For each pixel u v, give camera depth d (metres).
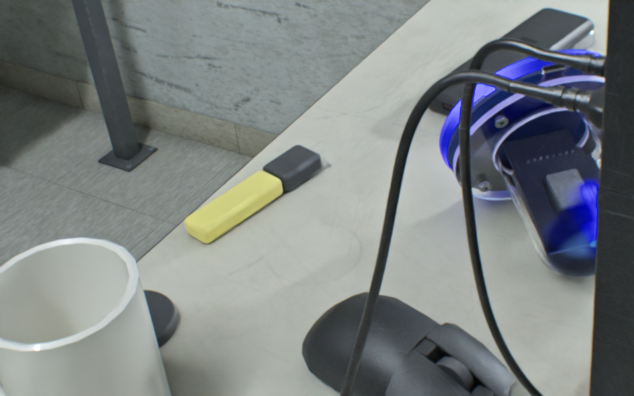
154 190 2.033
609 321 0.296
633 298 0.286
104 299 0.533
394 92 0.771
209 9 1.927
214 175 2.049
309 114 0.761
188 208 1.969
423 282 0.595
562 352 0.537
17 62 2.397
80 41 2.213
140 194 2.028
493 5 0.864
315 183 0.689
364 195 0.671
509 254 0.605
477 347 0.513
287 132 0.745
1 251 1.936
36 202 2.053
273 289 0.607
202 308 0.602
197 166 2.083
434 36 0.833
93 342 0.461
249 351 0.568
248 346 0.571
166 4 1.989
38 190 2.088
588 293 0.570
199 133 2.138
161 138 2.188
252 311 0.594
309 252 0.631
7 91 2.452
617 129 0.259
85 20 1.946
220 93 2.042
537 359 0.535
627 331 0.294
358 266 0.614
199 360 0.567
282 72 1.908
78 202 2.034
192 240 0.656
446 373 0.498
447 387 0.494
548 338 0.547
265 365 0.558
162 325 0.582
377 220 0.648
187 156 2.118
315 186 0.686
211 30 1.956
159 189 2.034
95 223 1.969
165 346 0.580
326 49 1.812
